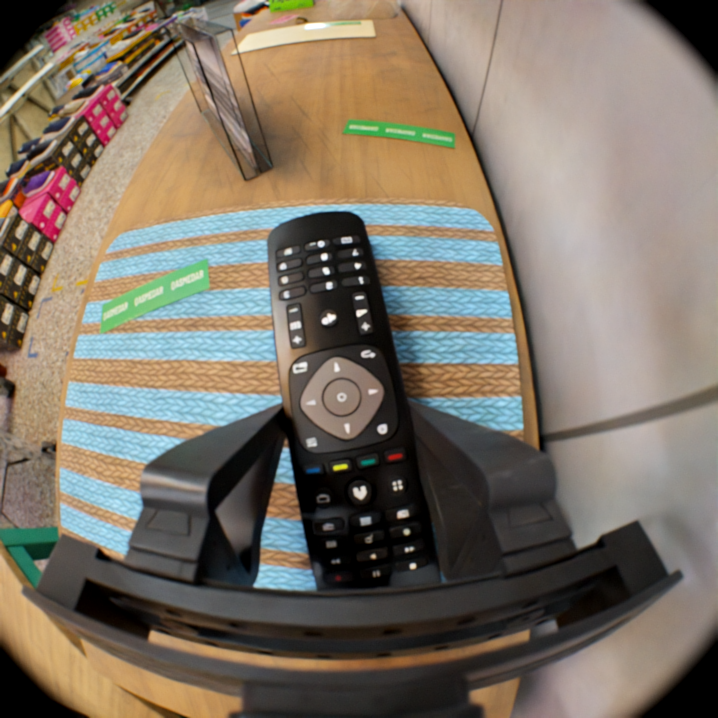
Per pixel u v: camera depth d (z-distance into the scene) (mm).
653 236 74
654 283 78
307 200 191
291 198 198
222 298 173
